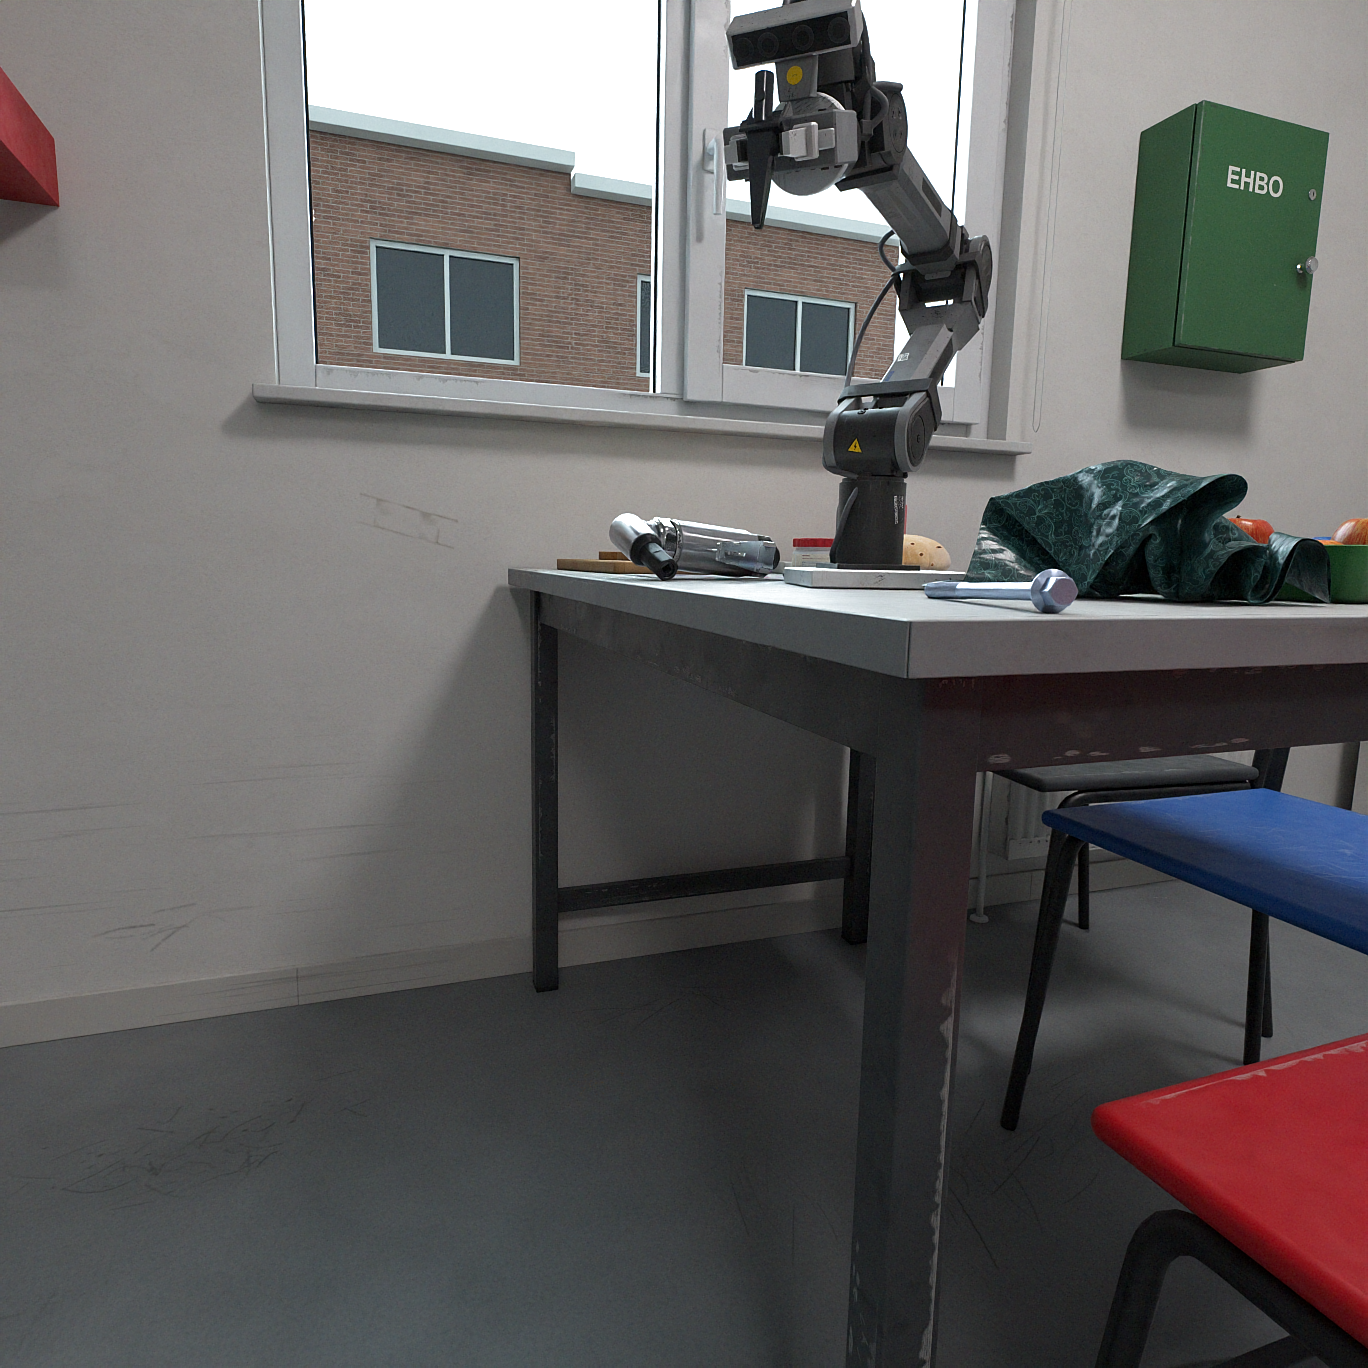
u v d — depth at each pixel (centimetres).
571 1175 111.2
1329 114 203.1
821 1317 91.1
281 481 139.8
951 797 47.1
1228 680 54.0
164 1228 101.3
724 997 156.8
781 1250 99.8
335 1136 117.7
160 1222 102.1
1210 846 100.6
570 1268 96.7
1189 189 175.6
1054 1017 152.1
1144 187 185.3
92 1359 84.8
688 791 171.9
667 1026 146.8
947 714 46.2
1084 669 44.8
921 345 92.2
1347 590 67.1
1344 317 213.9
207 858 144.0
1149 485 64.2
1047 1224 104.5
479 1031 144.1
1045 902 132.9
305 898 150.2
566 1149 116.0
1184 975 168.6
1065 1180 112.0
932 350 91.1
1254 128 177.1
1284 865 94.7
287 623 143.1
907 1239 50.5
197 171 130.1
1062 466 191.5
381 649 148.6
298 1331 88.3
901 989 48.0
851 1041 143.3
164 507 134.8
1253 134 177.3
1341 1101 53.0
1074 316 186.9
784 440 168.3
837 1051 140.3
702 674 77.0
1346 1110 52.1
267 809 146.1
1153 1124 50.4
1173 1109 51.9
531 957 164.4
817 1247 100.3
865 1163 52.2
